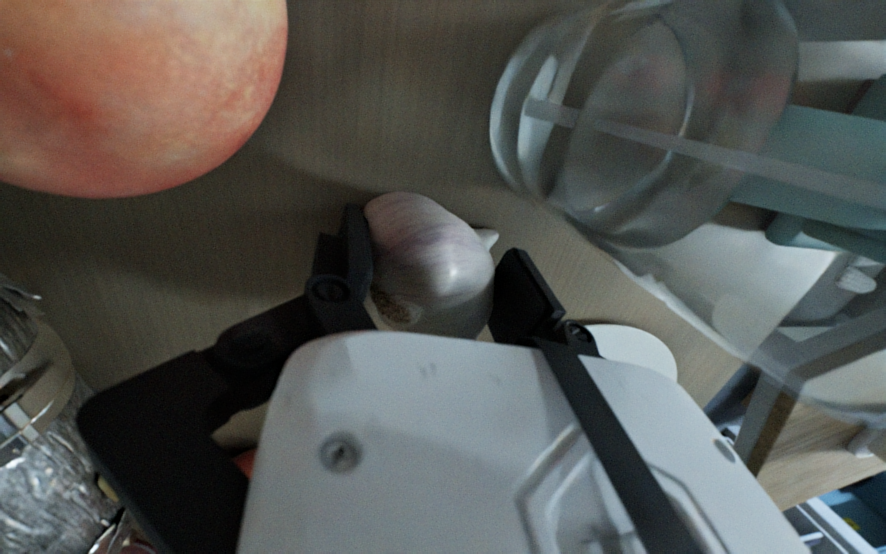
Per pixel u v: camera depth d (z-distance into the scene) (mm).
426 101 130
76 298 143
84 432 52
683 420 76
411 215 111
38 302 140
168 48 54
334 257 104
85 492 129
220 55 60
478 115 137
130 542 165
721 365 283
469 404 56
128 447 53
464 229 118
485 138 142
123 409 56
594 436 57
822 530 1948
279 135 126
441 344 64
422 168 143
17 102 52
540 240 176
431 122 134
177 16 53
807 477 513
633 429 66
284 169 132
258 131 124
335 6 110
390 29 116
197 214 135
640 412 72
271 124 123
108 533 139
